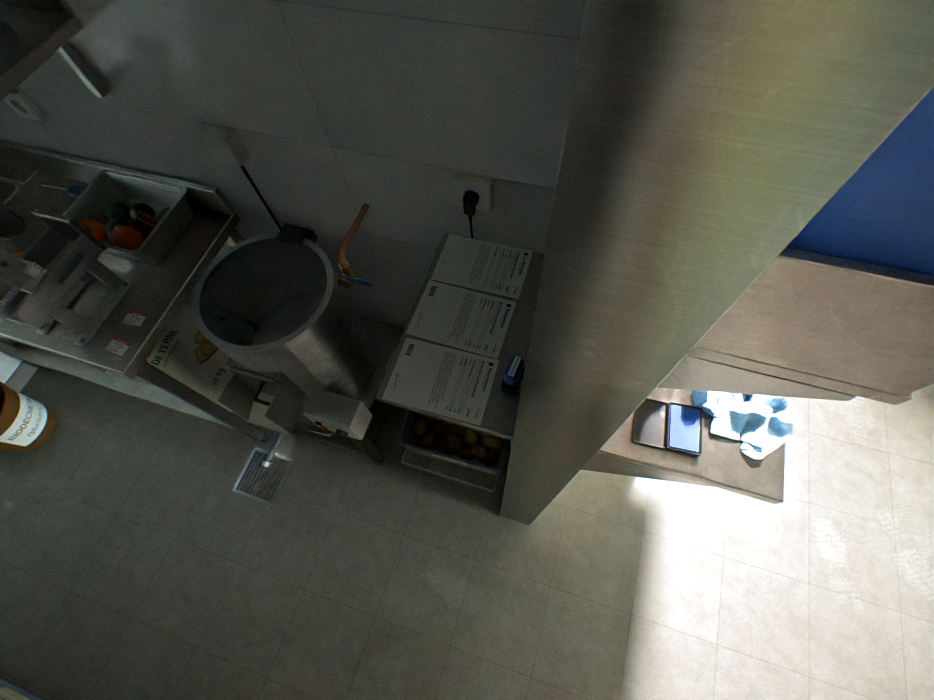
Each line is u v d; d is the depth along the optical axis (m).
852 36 0.150
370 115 0.933
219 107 1.048
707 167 0.207
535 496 1.142
